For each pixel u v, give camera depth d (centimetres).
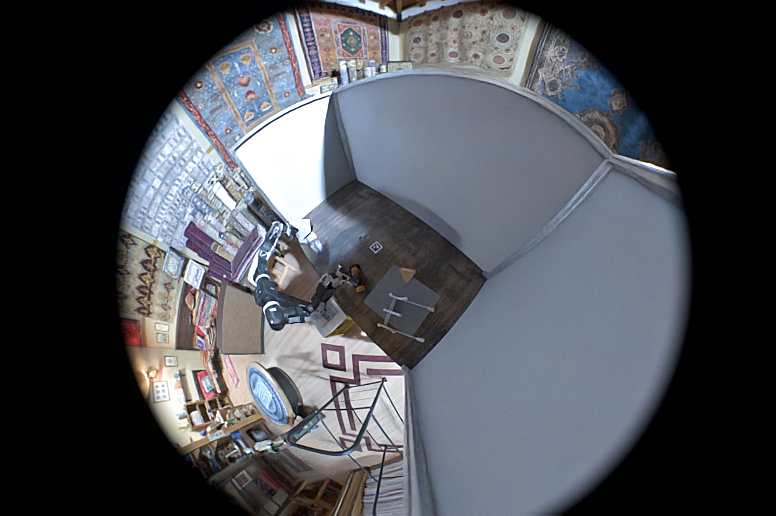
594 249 10.0
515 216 49.6
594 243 10.1
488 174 45.3
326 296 65.5
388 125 53.1
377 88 28.6
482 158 41.0
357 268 93.8
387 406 124.2
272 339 144.2
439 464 7.2
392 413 120.1
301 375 130.9
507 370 20.0
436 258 100.2
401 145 62.8
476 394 21.3
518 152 26.9
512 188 41.2
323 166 92.8
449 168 57.5
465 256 100.9
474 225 75.0
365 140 74.0
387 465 66.8
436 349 74.4
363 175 116.8
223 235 87.9
